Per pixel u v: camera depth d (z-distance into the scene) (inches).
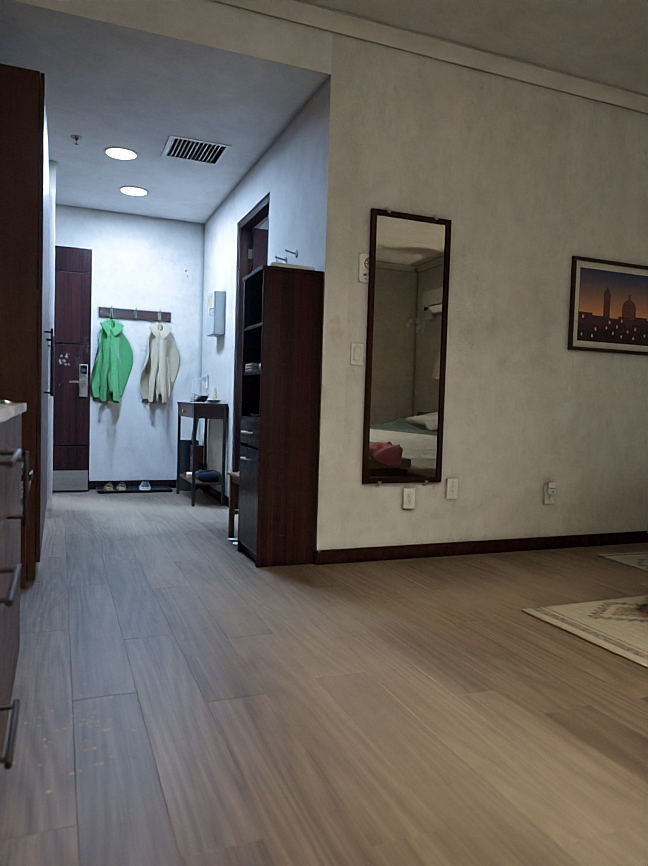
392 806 57.02
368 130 140.44
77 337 234.01
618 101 164.34
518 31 139.01
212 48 127.92
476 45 144.87
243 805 56.51
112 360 240.73
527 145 155.81
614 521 172.57
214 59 132.03
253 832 53.01
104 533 167.08
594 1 128.05
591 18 133.62
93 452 245.03
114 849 50.52
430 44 143.08
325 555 141.71
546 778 62.08
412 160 144.73
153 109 155.76
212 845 51.32
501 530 159.21
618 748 68.04
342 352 141.06
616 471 171.86
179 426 239.26
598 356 167.45
